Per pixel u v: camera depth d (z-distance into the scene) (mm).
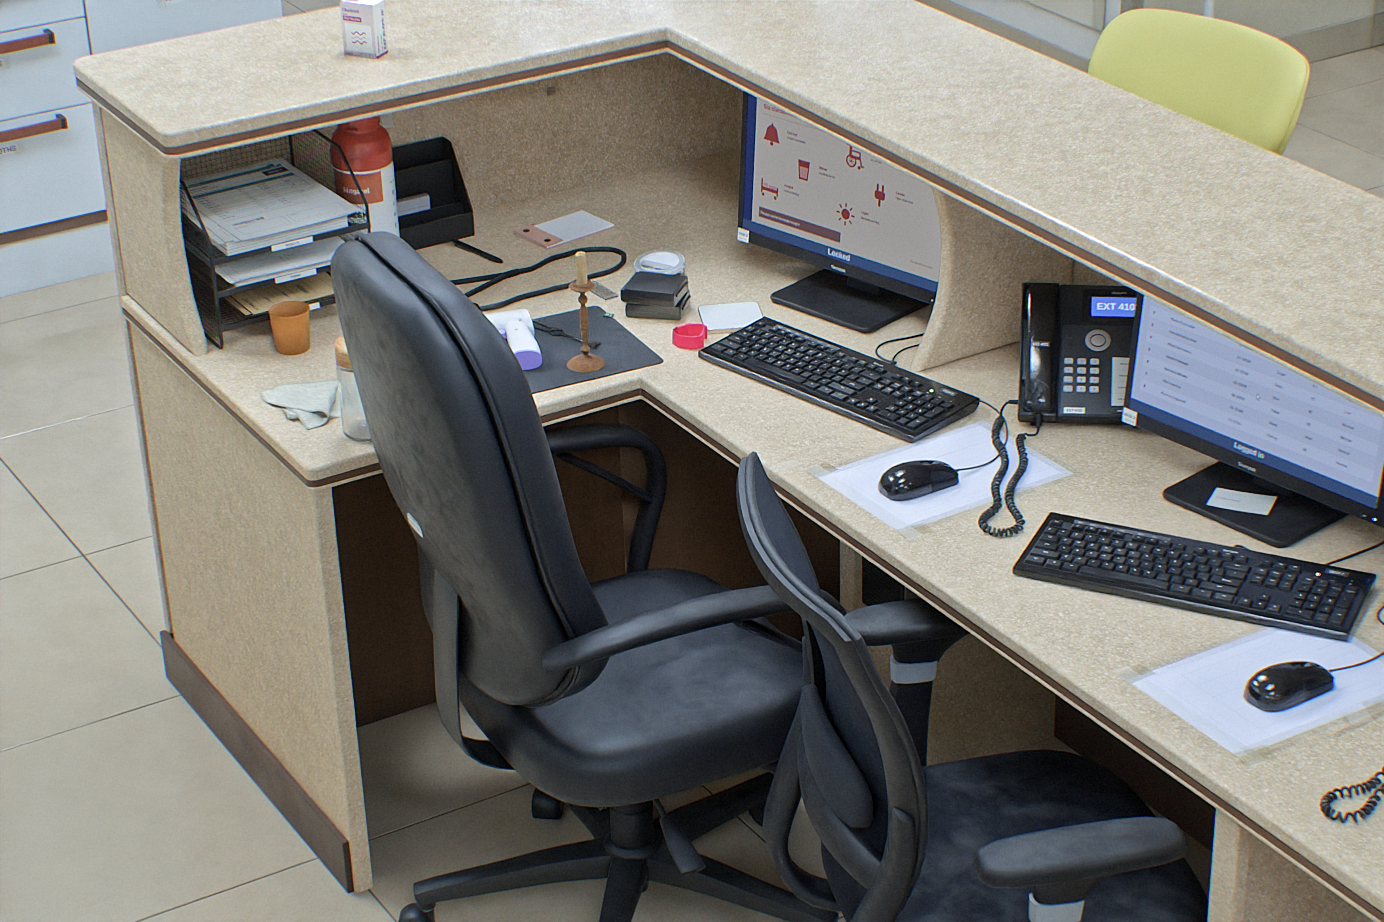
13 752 4694
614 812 4117
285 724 4385
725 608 3654
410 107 4241
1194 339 3708
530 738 3840
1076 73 4166
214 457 4327
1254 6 7513
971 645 4449
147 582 5216
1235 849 3168
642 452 4231
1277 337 3309
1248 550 3580
